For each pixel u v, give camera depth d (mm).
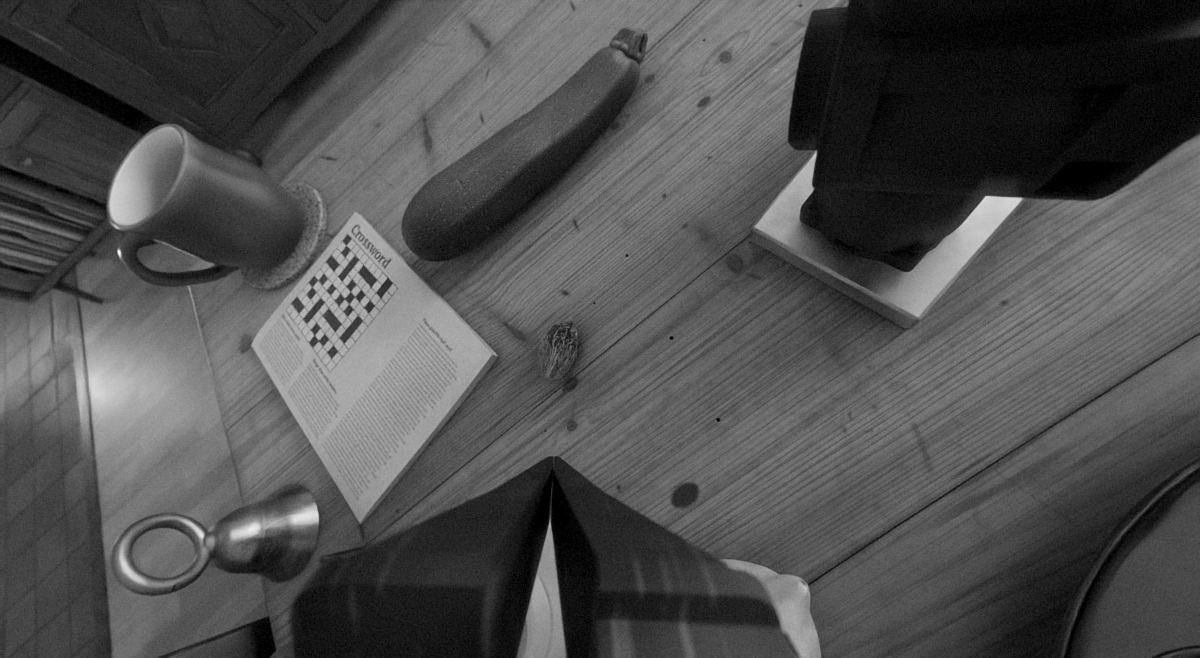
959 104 104
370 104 416
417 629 72
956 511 194
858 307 227
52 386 1949
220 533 281
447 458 291
